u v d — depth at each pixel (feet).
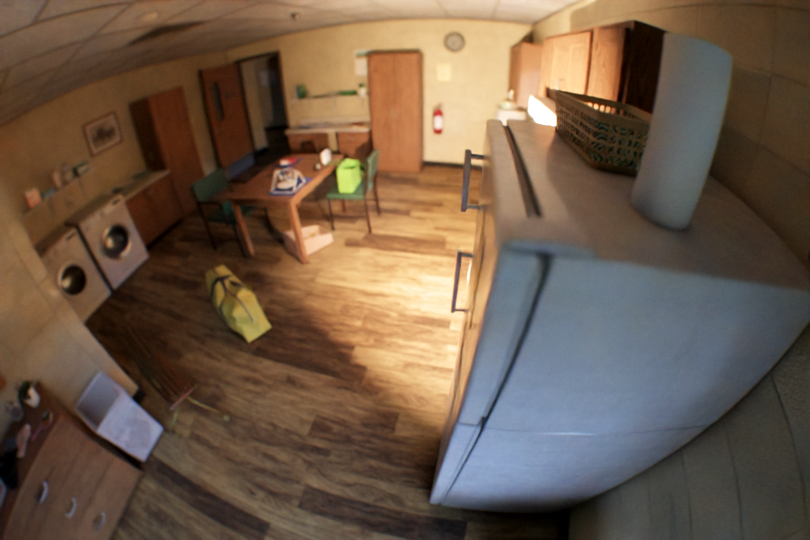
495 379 1.537
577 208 1.292
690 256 0.978
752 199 1.490
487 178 2.079
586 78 3.361
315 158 11.435
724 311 0.931
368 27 12.928
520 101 10.308
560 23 7.061
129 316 7.902
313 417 5.818
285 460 5.002
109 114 8.707
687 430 1.595
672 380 1.270
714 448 1.436
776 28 0.643
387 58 12.650
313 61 14.505
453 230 11.465
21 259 2.663
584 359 1.300
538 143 2.148
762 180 1.338
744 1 0.860
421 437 5.475
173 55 10.258
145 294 8.805
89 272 7.468
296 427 5.609
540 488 2.801
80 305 7.240
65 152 7.048
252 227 12.156
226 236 11.680
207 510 3.886
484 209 2.112
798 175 0.903
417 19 12.272
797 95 0.712
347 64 14.345
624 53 2.195
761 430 0.978
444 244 10.745
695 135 0.883
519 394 1.578
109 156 9.362
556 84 4.501
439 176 15.723
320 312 8.285
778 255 0.946
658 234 1.115
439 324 7.866
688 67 0.764
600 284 1.036
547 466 2.274
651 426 1.604
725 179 1.853
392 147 15.389
